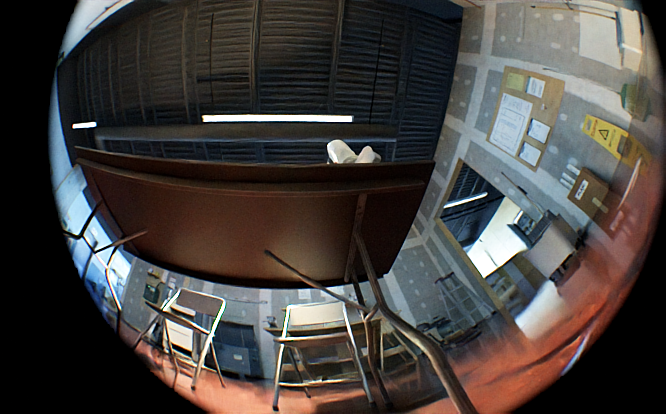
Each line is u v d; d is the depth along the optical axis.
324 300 2.513
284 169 0.473
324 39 3.384
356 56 3.686
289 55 3.364
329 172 0.513
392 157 4.391
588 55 0.833
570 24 0.951
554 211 1.325
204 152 3.568
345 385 0.643
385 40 3.688
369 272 0.457
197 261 0.535
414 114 4.630
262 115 2.537
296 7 2.975
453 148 3.309
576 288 0.196
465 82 2.953
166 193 0.389
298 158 4.307
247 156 3.897
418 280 3.019
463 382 0.175
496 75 2.291
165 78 2.609
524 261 4.476
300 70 3.545
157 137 2.227
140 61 2.110
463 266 2.675
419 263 3.416
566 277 0.393
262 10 2.806
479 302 1.961
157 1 1.545
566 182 1.177
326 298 2.557
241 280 0.635
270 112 3.675
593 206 0.717
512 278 4.308
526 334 0.240
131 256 2.751
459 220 7.746
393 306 2.497
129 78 2.101
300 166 0.485
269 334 1.665
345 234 0.641
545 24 1.311
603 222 0.347
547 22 1.271
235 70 3.153
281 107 3.737
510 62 2.008
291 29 3.133
